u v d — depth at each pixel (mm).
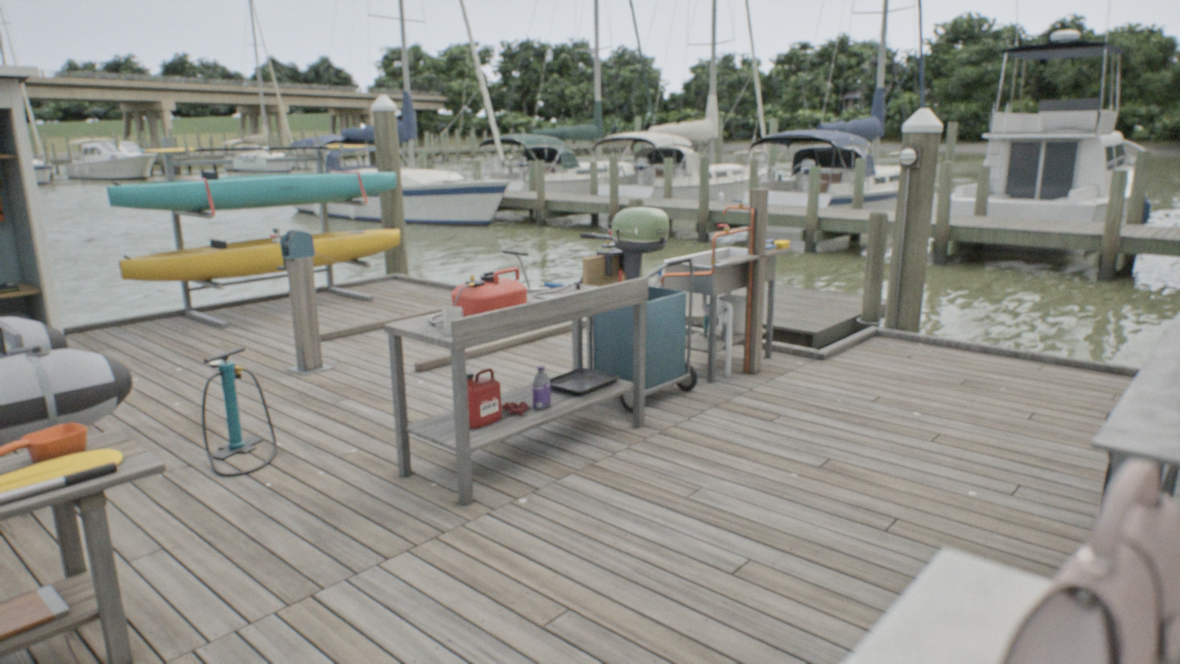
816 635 2691
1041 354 5836
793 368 5760
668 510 3600
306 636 2713
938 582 859
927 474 3946
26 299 6691
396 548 3289
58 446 2542
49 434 2621
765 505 3638
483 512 3599
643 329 4495
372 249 8414
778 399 5090
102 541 2448
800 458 4158
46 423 3568
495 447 4352
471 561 3183
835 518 3506
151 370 5883
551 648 2636
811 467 4043
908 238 6425
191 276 7077
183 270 6996
